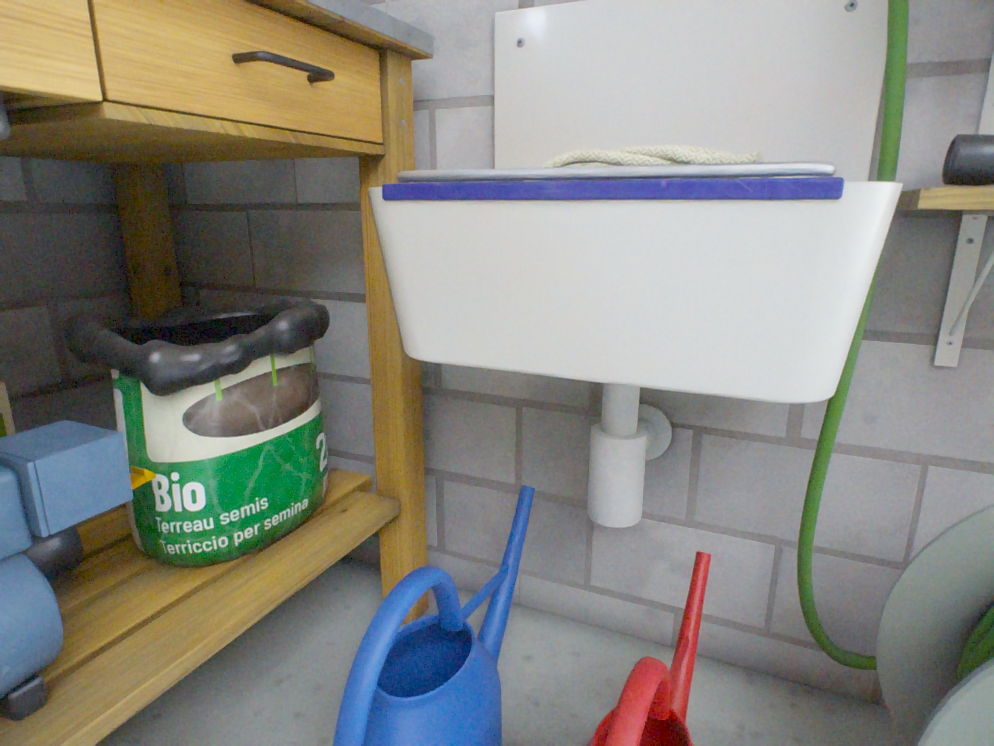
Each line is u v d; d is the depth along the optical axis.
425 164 0.922
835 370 0.491
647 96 0.762
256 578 0.733
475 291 0.576
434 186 0.551
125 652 0.610
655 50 0.747
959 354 0.703
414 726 0.573
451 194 0.546
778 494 0.823
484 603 1.048
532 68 0.812
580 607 0.995
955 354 0.699
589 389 0.901
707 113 0.739
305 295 1.076
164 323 0.817
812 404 0.780
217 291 1.162
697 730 0.794
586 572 0.976
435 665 0.750
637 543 0.926
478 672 0.639
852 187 0.426
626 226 0.497
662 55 0.745
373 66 0.762
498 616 0.808
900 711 0.613
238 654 0.926
